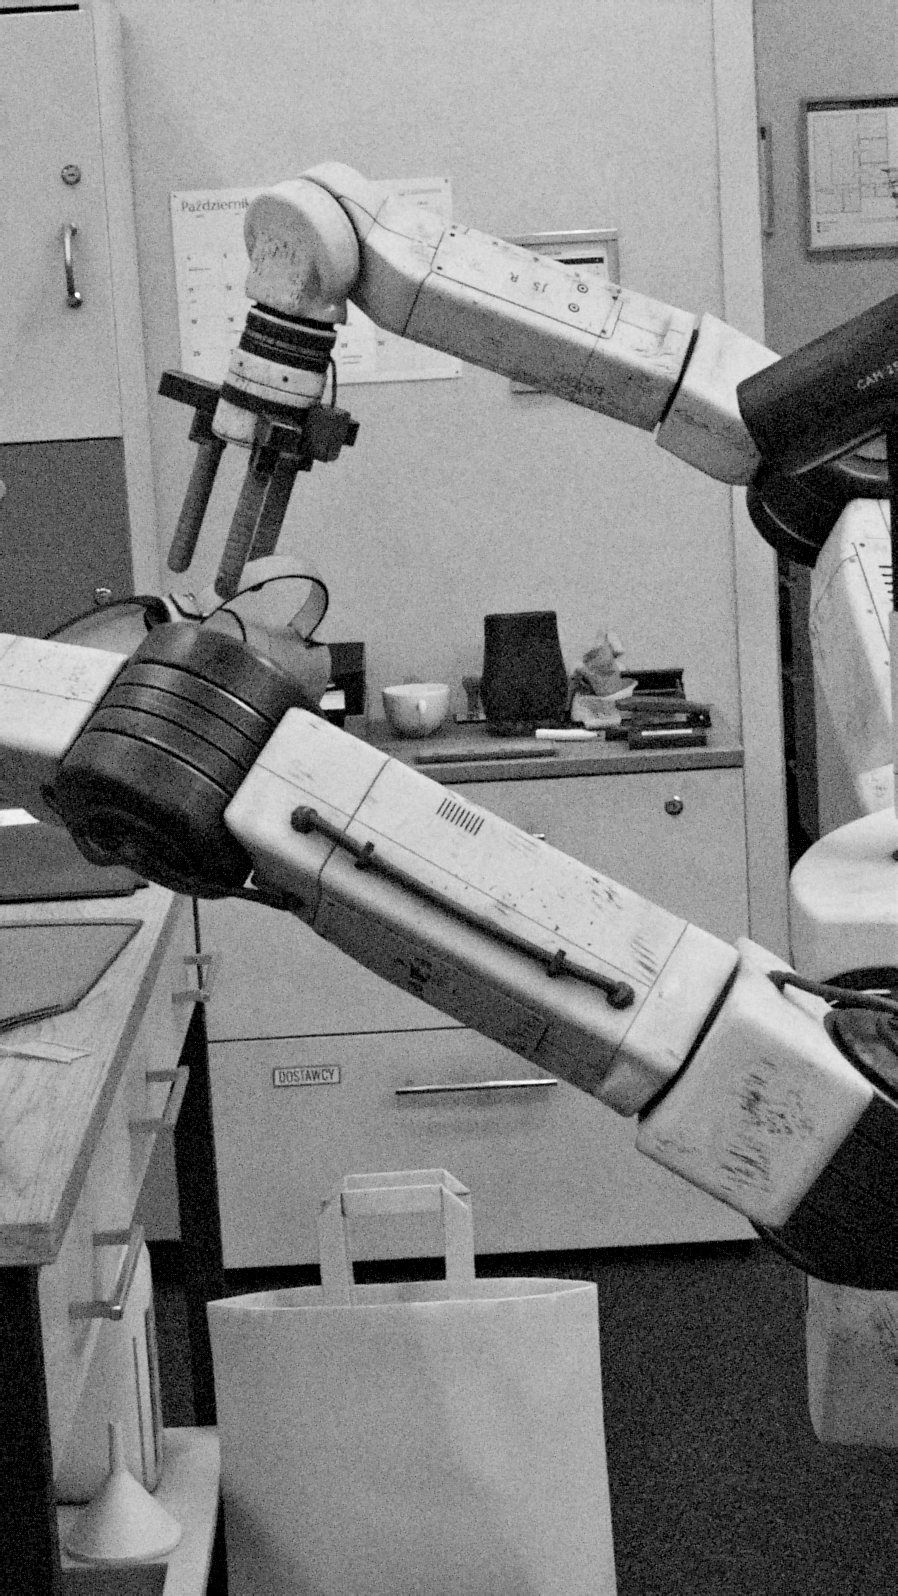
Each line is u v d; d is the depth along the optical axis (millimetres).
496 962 1460
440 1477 3236
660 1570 3530
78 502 4376
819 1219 1466
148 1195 4545
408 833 1478
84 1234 2238
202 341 4791
